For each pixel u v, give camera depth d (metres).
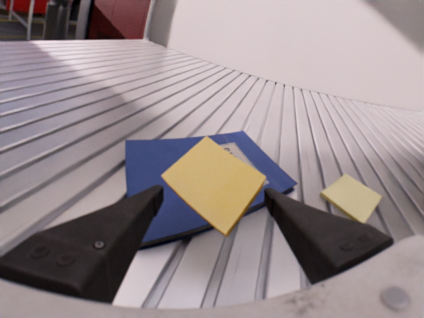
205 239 0.104
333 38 0.776
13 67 0.158
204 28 0.826
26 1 1.570
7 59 0.161
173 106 0.346
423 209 0.153
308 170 0.254
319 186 0.217
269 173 0.214
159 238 0.081
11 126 0.084
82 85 0.260
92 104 0.223
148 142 0.196
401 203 0.174
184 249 0.091
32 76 0.179
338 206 0.173
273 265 0.090
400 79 0.744
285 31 0.794
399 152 0.342
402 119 0.582
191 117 0.328
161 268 0.062
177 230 0.095
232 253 0.096
